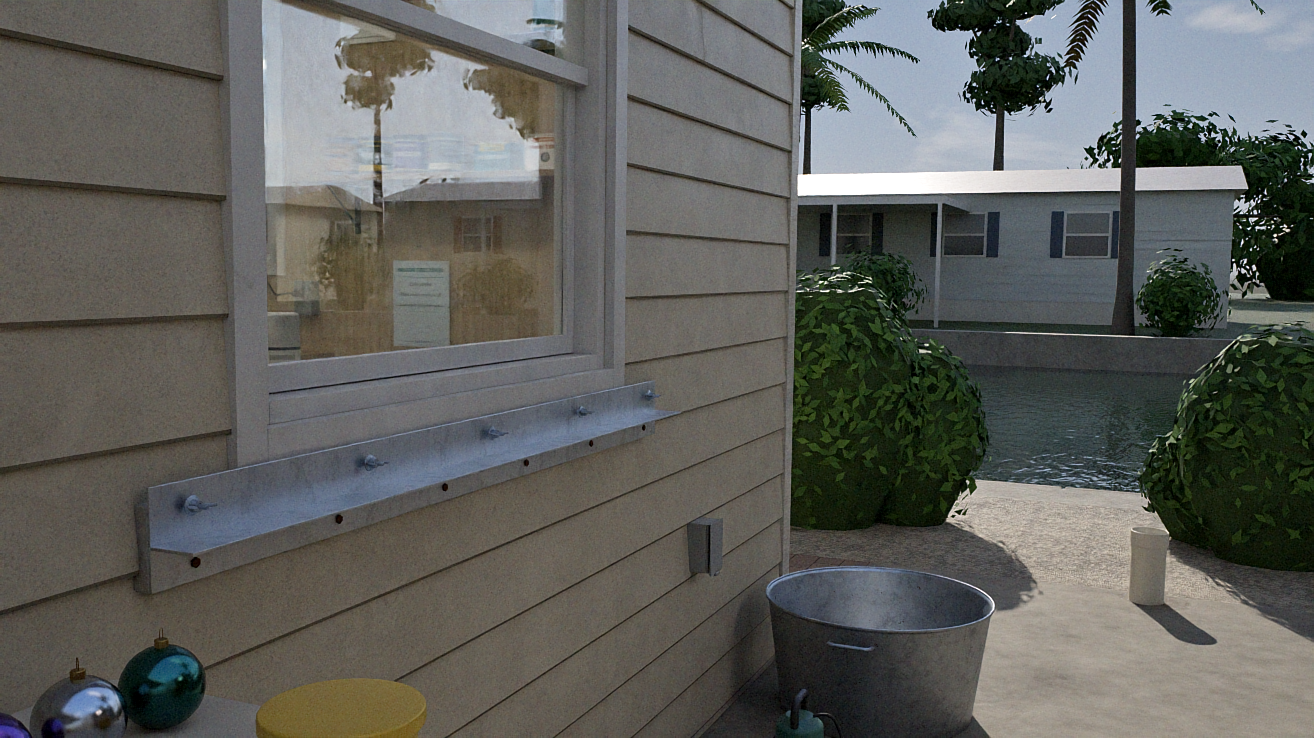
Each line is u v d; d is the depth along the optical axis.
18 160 1.048
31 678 1.089
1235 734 2.874
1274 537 4.441
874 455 4.897
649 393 2.335
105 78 1.139
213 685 1.311
